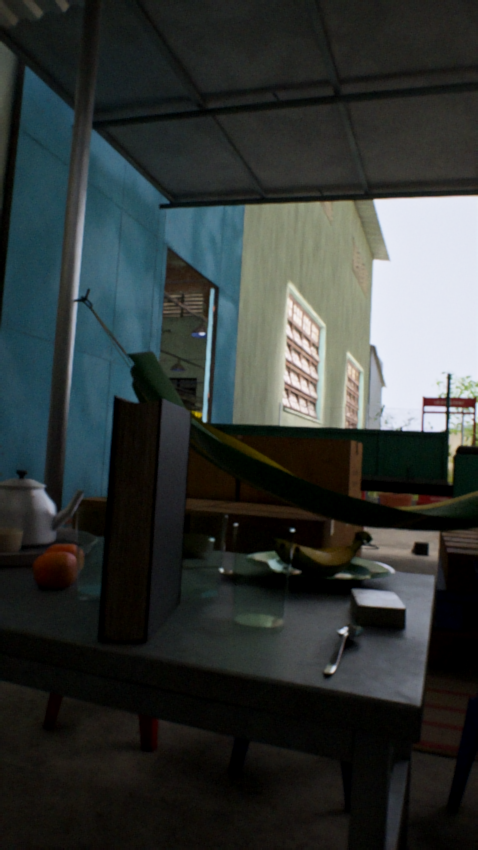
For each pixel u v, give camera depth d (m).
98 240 4.739
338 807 1.083
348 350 16.920
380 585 0.898
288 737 0.506
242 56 3.401
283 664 0.524
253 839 0.975
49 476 2.242
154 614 0.585
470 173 4.437
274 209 9.592
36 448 4.110
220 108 3.815
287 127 4.099
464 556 1.867
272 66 3.439
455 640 2.210
